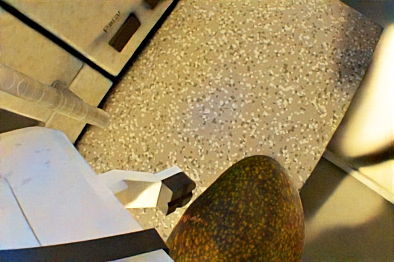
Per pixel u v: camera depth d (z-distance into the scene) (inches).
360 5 10.38
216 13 10.74
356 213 40.07
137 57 11.18
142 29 10.08
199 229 5.52
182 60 10.73
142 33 10.22
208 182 9.82
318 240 40.78
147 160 10.42
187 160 10.10
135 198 6.08
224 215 5.47
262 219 5.36
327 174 42.07
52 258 3.31
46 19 6.59
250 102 9.93
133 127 10.74
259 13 10.36
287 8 10.15
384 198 39.30
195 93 10.41
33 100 5.67
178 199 6.27
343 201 40.86
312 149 9.23
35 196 4.41
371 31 9.30
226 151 9.85
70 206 4.48
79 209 4.48
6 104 6.96
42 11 6.33
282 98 9.71
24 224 4.04
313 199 41.98
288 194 5.93
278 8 10.23
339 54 9.47
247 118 9.87
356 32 9.43
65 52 7.83
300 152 9.30
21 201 4.24
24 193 4.39
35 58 7.02
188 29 10.89
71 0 6.89
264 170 6.05
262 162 6.24
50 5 6.43
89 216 4.43
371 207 39.62
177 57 10.79
